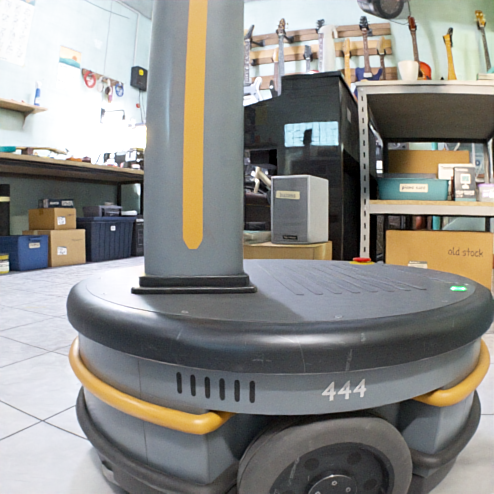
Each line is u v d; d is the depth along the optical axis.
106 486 0.478
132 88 4.541
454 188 1.677
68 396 0.764
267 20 4.279
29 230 3.073
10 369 0.870
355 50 3.937
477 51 3.484
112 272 0.652
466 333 0.368
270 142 1.691
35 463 0.504
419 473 0.389
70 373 0.892
